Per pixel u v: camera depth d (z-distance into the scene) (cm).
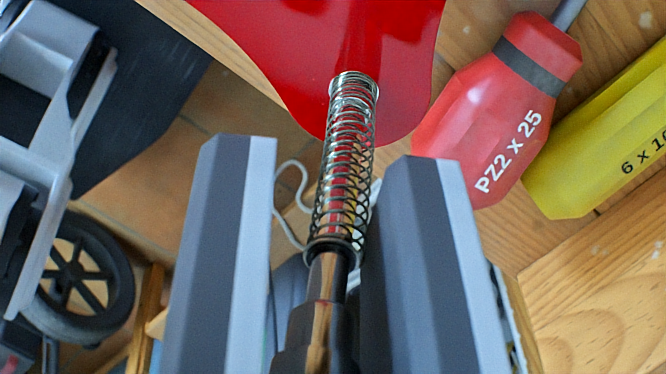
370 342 7.9
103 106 101.2
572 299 23.4
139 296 143.5
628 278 21.8
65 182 60.0
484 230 24.7
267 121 125.2
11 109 67.3
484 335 6.1
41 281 152.2
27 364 128.9
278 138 127.9
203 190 7.2
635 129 18.5
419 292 6.5
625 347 20.4
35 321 116.4
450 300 6.4
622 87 18.9
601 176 19.0
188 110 122.8
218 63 116.7
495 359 5.9
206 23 18.8
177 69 97.8
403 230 7.3
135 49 95.1
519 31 17.6
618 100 18.7
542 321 23.9
